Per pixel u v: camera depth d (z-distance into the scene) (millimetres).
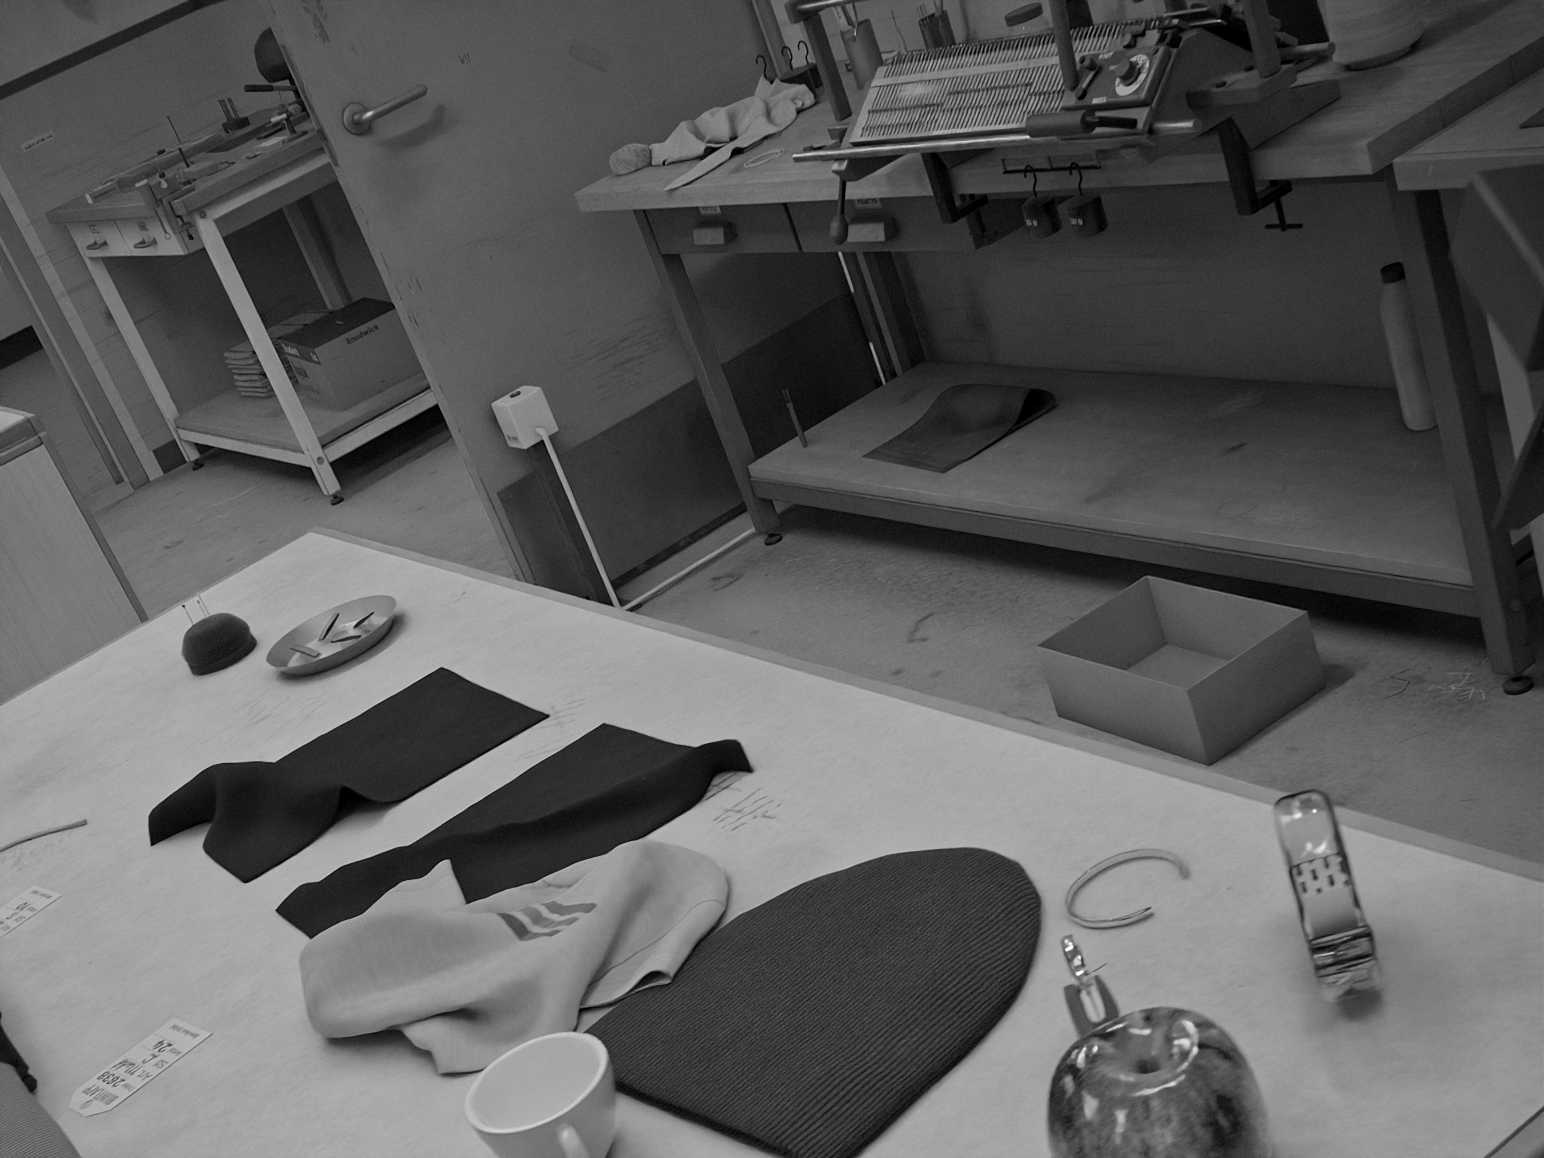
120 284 6675
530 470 4197
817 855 1179
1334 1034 884
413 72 3892
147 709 1850
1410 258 2505
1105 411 3689
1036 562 3693
